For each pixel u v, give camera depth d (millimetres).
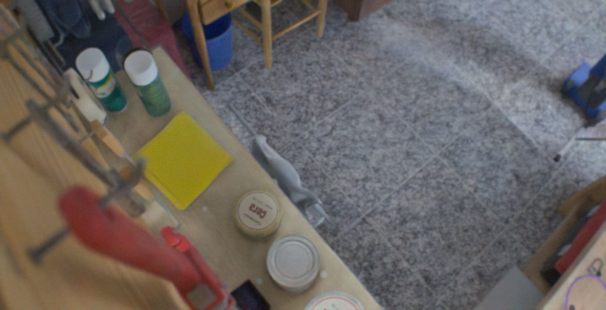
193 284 353
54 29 1400
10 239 169
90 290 229
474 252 1840
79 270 235
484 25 2362
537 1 2469
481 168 2002
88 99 696
